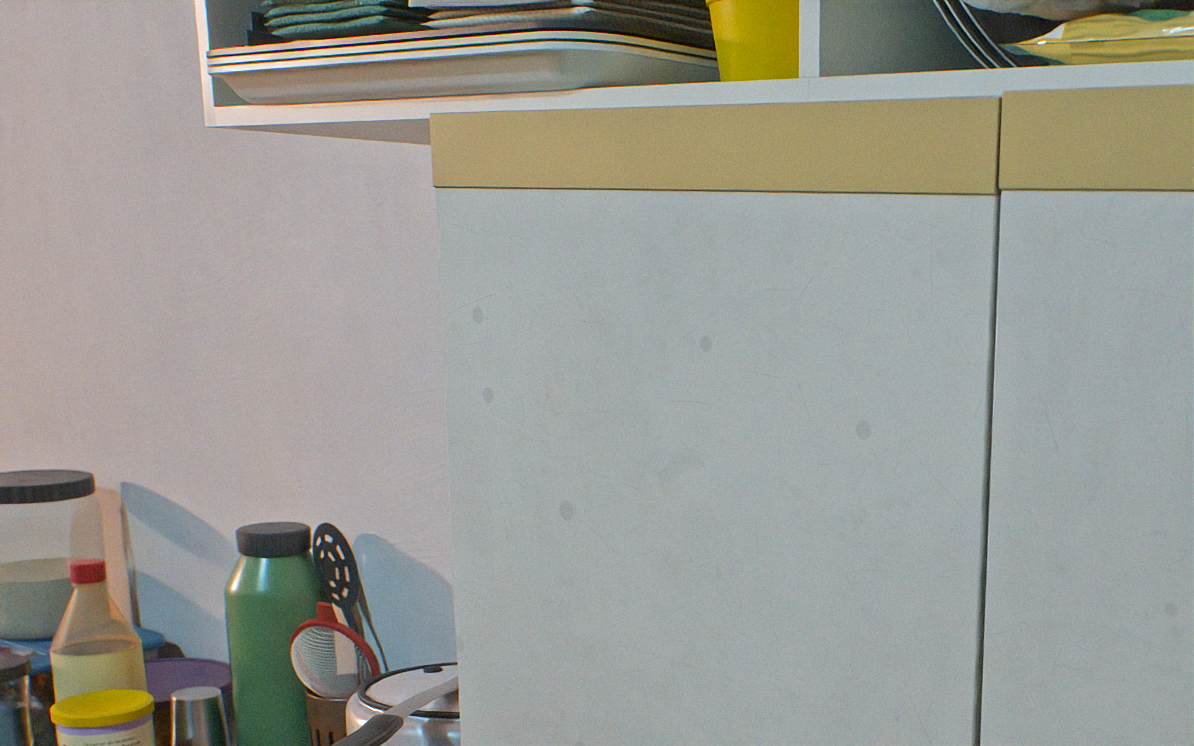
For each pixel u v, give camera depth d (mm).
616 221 859
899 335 761
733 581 859
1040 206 701
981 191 716
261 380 1673
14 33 1838
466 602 1003
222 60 1088
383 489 1581
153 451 1833
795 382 805
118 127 1743
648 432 876
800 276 790
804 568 827
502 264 921
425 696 1202
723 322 827
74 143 1805
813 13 820
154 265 1754
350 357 1571
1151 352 683
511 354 931
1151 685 715
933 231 737
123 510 1902
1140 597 710
